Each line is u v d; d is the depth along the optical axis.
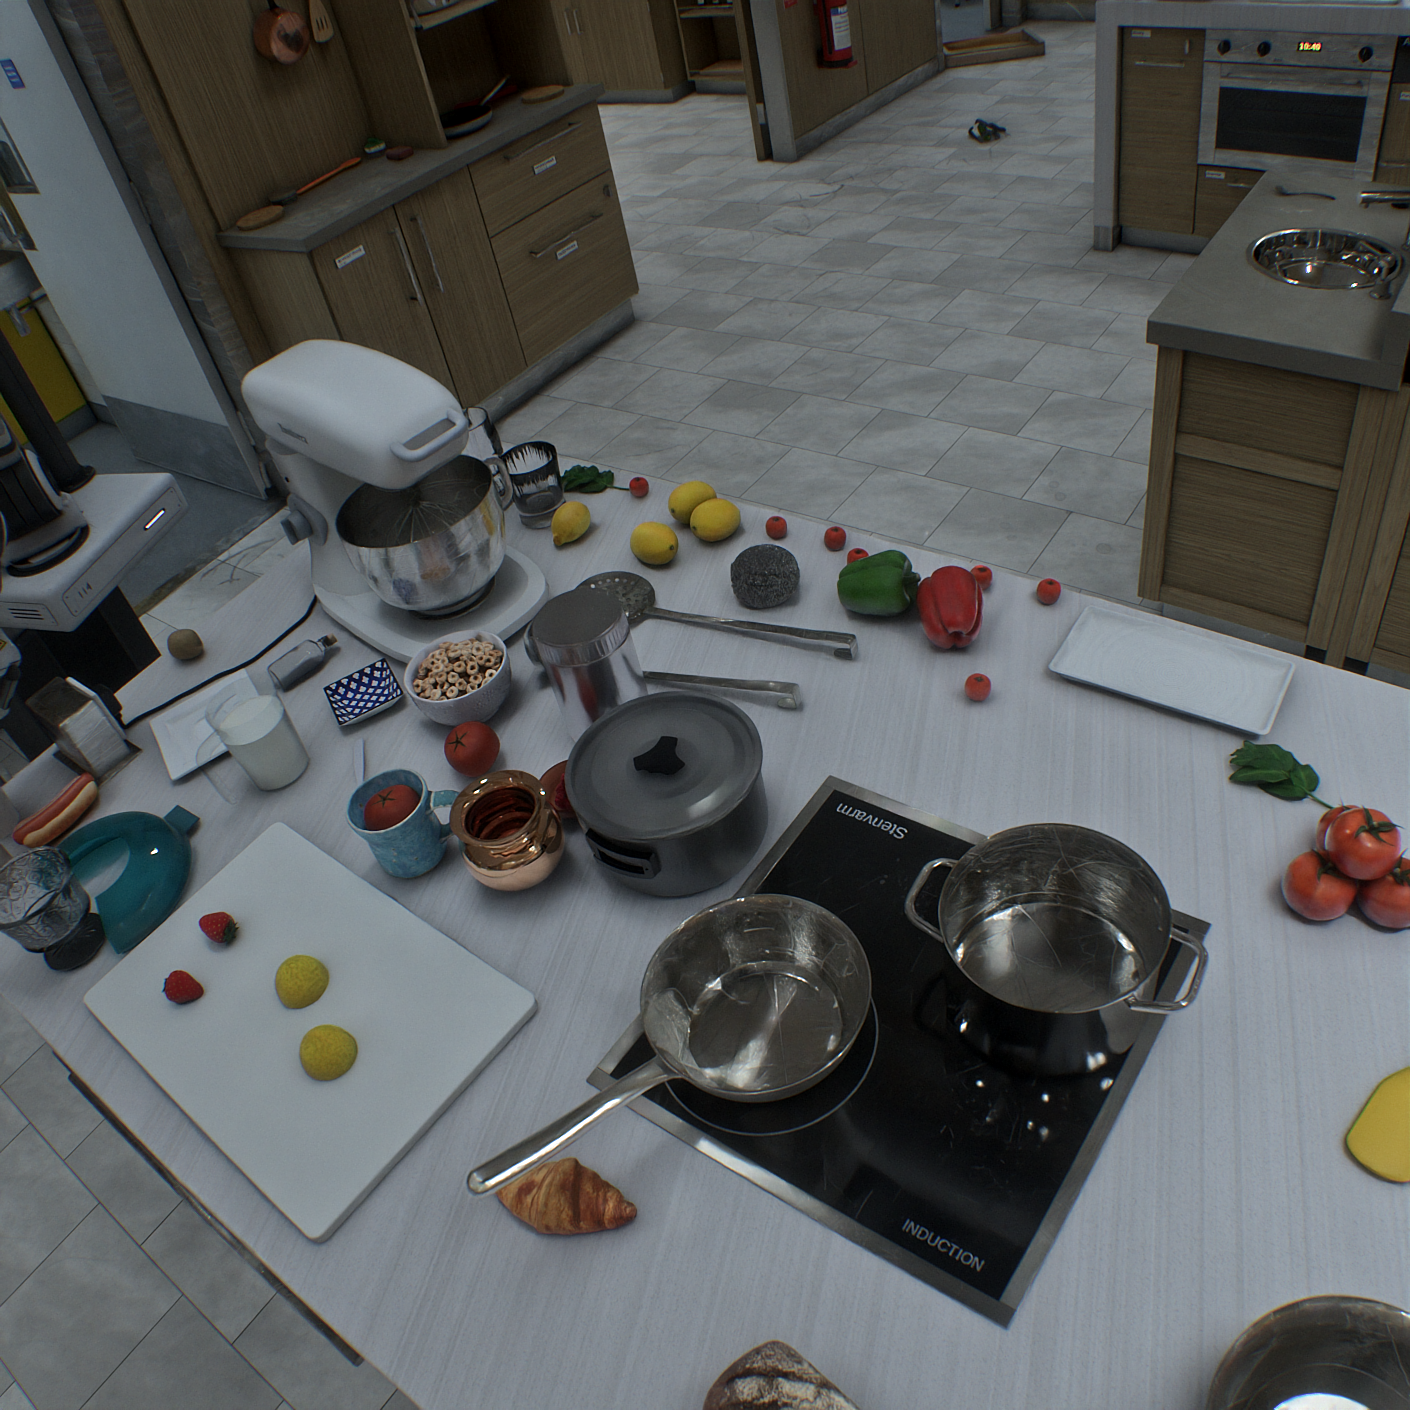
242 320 3.397
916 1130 0.924
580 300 3.962
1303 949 0.974
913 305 4.025
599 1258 0.894
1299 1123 0.865
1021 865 1.013
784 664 1.366
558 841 1.153
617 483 1.725
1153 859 1.075
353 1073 1.044
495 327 3.687
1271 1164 0.846
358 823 1.196
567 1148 0.969
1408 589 2.123
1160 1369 0.758
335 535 1.543
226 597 3.434
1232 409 2.125
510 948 1.136
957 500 3.112
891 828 1.157
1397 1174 0.809
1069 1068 0.914
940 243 4.397
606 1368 0.829
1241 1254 0.803
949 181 4.894
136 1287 1.875
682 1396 0.805
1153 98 3.650
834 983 1.022
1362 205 2.087
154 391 3.780
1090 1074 0.930
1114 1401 0.749
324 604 1.583
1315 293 2.059
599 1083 1.007
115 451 4.425
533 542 1.650
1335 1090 0.877
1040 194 4.631
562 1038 1.051
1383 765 1.100
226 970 1.159
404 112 3.370
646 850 1.085
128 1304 1.853
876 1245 0.861
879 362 3.751
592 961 1.108
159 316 3.387
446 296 3.478
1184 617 2.577
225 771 1.409
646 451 3.584
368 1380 1.707
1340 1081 0.882
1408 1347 0.684
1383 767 1.098
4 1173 2.084
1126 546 2.851
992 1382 0.775
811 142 5.482
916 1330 0.811
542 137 3.559
